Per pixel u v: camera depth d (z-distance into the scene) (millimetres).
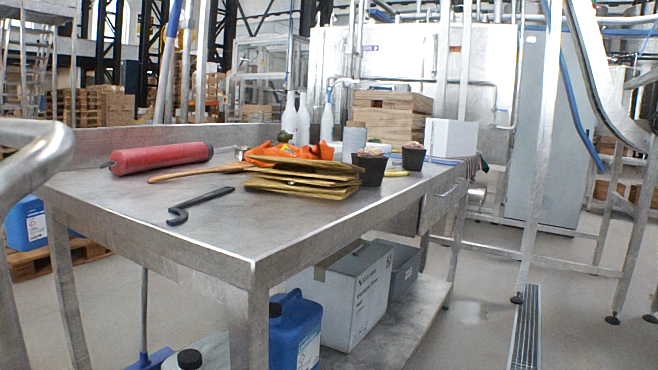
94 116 7052
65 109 6388
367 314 1455
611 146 4589
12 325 175
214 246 412
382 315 1634
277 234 466
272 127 1478
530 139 3580
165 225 469
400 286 1817
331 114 1662
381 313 1615
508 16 5454
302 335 1085
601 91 1913
